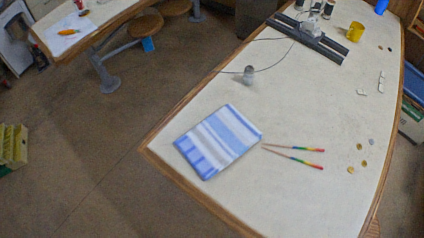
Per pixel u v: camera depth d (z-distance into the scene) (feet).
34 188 4.232
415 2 2.962
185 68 6.140
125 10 3.724
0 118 5.474
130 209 4.077
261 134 2.143
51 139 5.003
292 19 3.181
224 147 2.114
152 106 5.461
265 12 5.288
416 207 3.543
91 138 5.002
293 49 2.926
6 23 4.731
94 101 5.635
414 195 3.727
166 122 2.343
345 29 3.235
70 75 6.283
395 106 2.344
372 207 1.710
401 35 3.267
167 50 6.609
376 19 3.509
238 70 2.720
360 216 1.680
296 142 2.156
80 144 4.914
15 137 5.039
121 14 3.698
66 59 3.191
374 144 2.079
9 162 4.389
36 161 4.641
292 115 2.334
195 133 2.199
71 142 4.947
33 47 5.865
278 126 2.267
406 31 3.812
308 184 1.910
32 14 5.738
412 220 3.390
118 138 4.987
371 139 2.109
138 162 4.648
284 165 2.030
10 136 4.470
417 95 3.618
